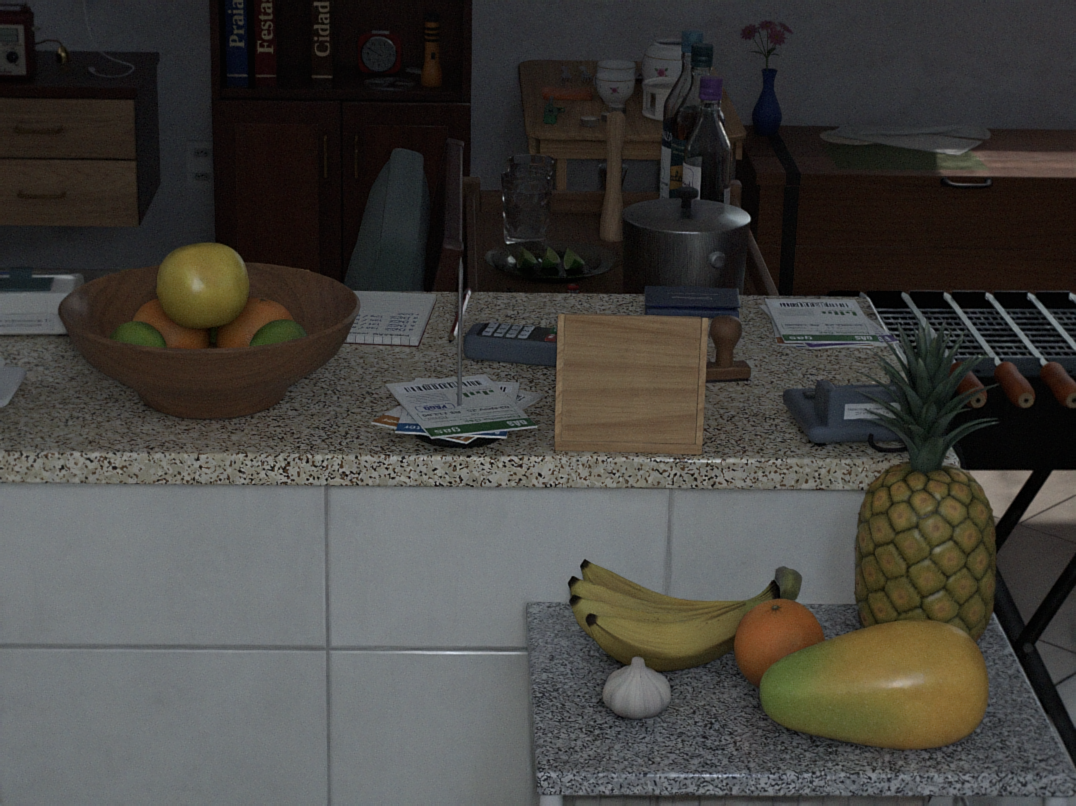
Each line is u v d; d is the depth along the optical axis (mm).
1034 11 5500
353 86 5247
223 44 5247
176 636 2060
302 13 5426
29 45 5107
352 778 2113
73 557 2032
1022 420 3223
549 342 2218
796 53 5517
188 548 2032
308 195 5254
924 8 5490
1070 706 3750
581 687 1876
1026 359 3197
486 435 1977
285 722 2092
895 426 1925
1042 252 5142
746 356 2269
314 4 5164
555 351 2215
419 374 2197
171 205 5595
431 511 2027
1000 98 5569
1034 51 5533
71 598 2045
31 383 2149
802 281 5148
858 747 1791
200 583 2044
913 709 1750
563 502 2028
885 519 1892
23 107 5100
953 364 3148
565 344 1981
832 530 2045
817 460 2009
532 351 2221
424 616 2061
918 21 5500
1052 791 1760
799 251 5124
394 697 2087
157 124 5502
